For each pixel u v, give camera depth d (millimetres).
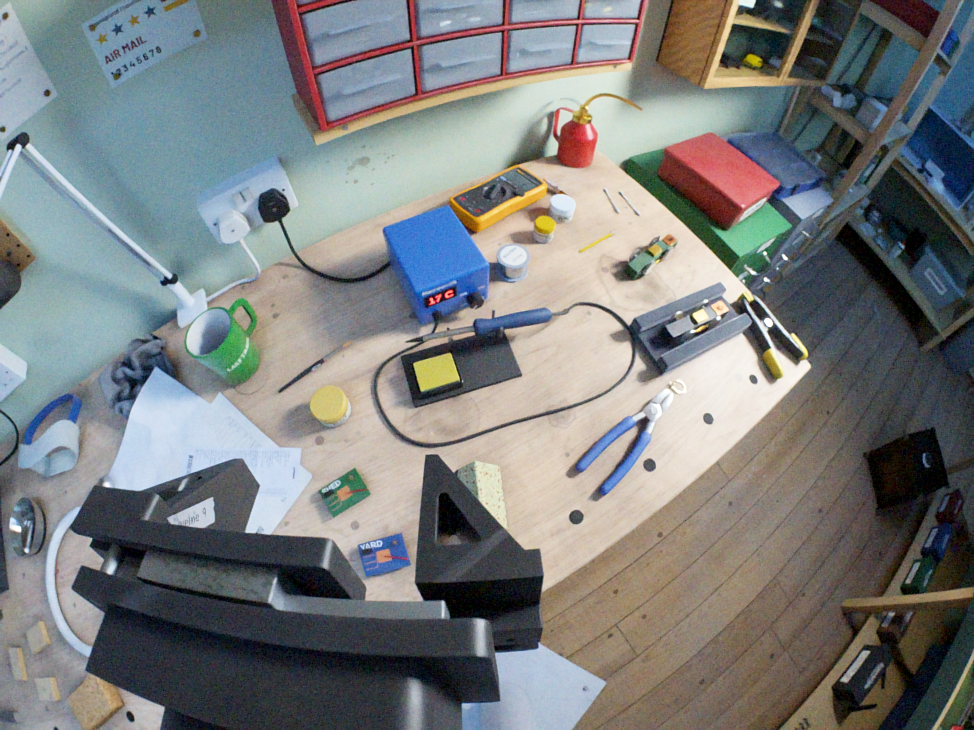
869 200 1769
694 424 516
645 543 1258
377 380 540
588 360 560
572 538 451
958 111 1003
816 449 1391
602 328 585
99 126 314
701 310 557
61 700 270
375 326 583
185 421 507
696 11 545
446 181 760
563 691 1023
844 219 1688
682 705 977
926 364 1597
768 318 578
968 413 1433
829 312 1736
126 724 285
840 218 1617
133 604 57
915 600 718
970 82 820
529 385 542
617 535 452
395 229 559
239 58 372
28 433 444
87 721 251
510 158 791
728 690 983
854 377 1553
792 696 928
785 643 1038
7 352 400
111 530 72
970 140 955
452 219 568
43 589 354
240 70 386
